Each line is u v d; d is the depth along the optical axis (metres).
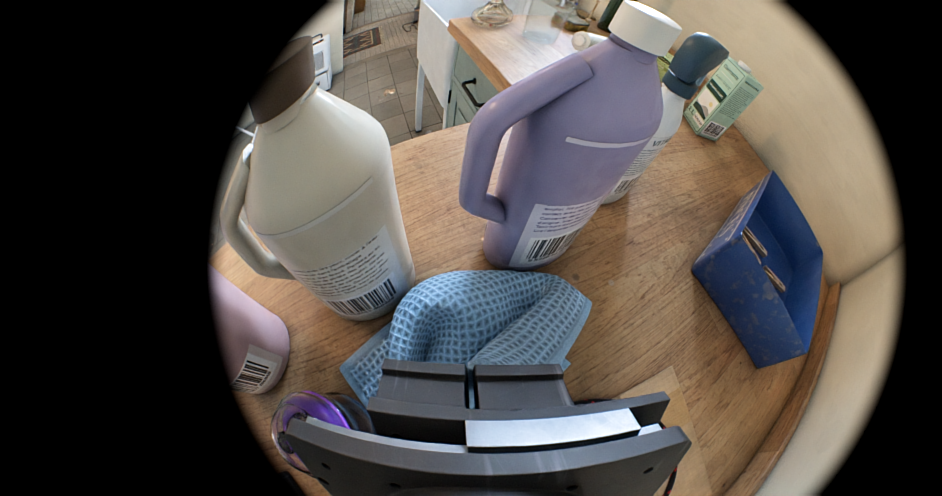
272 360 0.149
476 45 0.462
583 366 0.285
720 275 0.341
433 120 1.495
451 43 0.615
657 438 0.059
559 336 0.239
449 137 0.346
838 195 0.460
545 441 0.057
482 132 0.128
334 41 1.126
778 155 0.595
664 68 0.580
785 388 0.362
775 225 0.479
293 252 0.103
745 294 0.322
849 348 0.304
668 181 0.437
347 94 1.396
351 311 0.200
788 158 0.570
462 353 0.222
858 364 0.244
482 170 0.152
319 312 0.219
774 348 0.313
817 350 0.394
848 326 0.359
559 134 0.143
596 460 0.053
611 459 0.053
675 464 0.063
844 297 0.460
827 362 0.348
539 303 0.254
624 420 0.066
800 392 0.337
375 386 0.213
